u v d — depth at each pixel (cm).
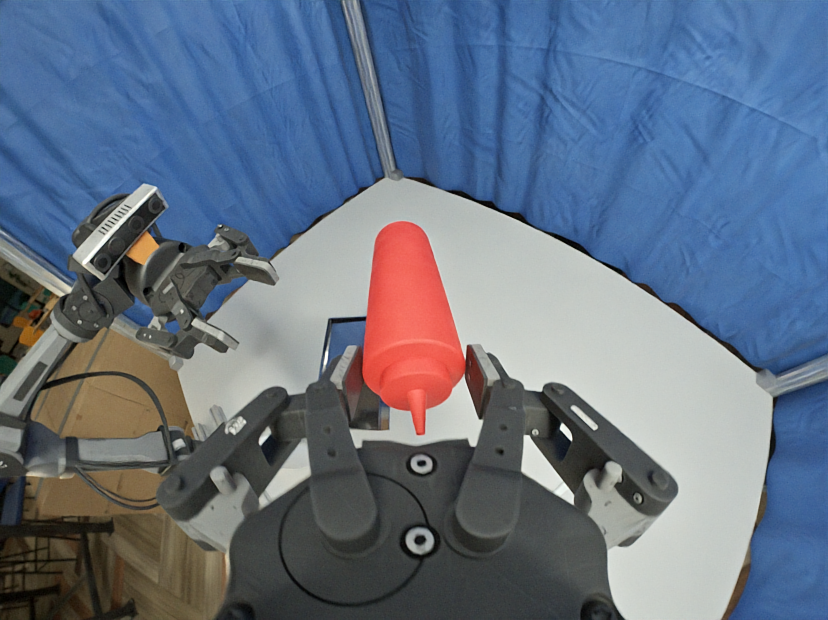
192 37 28.7
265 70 45.8
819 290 17.4
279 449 8.2
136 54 22.7
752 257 27.6
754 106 14.3
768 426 27.5
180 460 32.4
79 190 28.4
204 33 29.4
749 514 20.8
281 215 79.8
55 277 28.1
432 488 5.2
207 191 55.7
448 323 13.5
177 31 25.4
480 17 34.7
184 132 41.0
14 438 9.6
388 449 6.5
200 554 85.9
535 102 45.5
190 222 54.7
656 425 37.9
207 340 14.5
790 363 26.8
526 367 50.9
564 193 57.7
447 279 66.0
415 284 15.0
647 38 20.1
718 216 29.9
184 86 34.5
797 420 21.4
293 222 84.1
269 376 58.7
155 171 40.5
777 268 23.3
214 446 5.7
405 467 5.8
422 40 46.3
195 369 63.4
